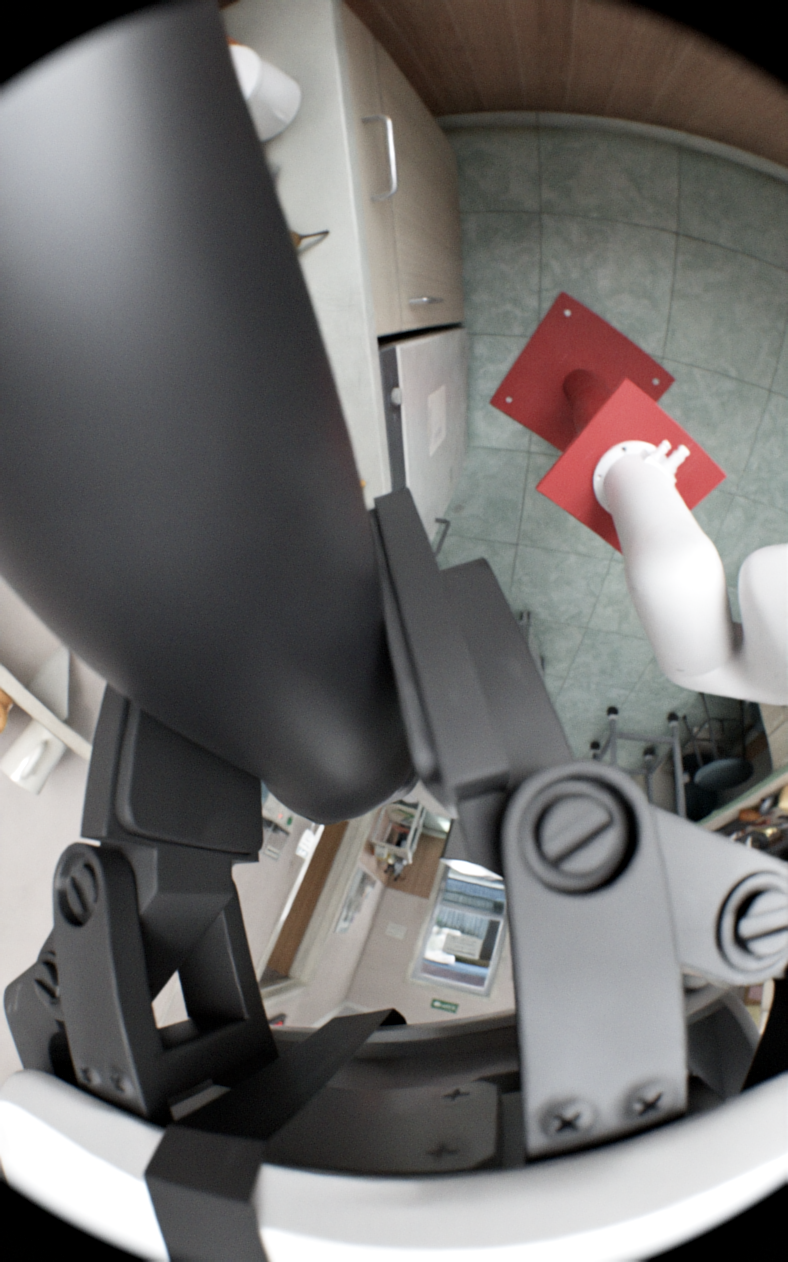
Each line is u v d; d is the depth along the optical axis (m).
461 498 1.425
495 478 1.318
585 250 0.664
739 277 0.517
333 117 0.162
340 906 2.511
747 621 0.233
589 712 2.111
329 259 0.296
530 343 0.923
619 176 0.456
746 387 0.735
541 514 1.358
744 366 0.695
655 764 1.963
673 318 0.705
